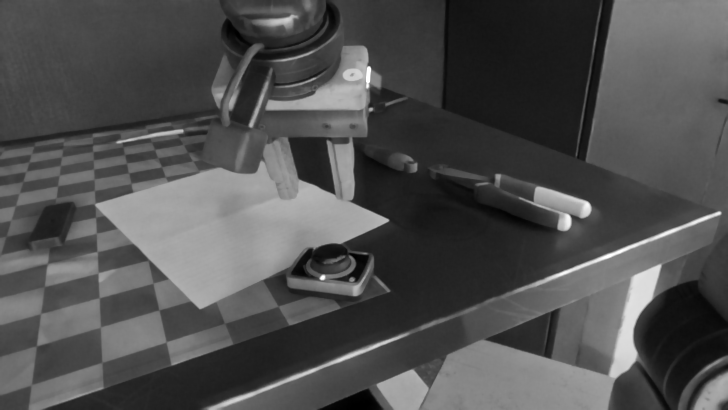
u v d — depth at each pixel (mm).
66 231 514
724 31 935
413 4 1111
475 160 678
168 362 341
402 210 546
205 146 200
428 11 1135
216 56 960
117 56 883
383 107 916
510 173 632
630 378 299
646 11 816
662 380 260
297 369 334
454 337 391
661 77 899
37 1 802
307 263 417
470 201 562
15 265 464
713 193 1148
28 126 861
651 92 902
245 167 201
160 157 726
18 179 665
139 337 366
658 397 273
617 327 591
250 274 436
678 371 247
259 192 598
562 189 583
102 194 609
